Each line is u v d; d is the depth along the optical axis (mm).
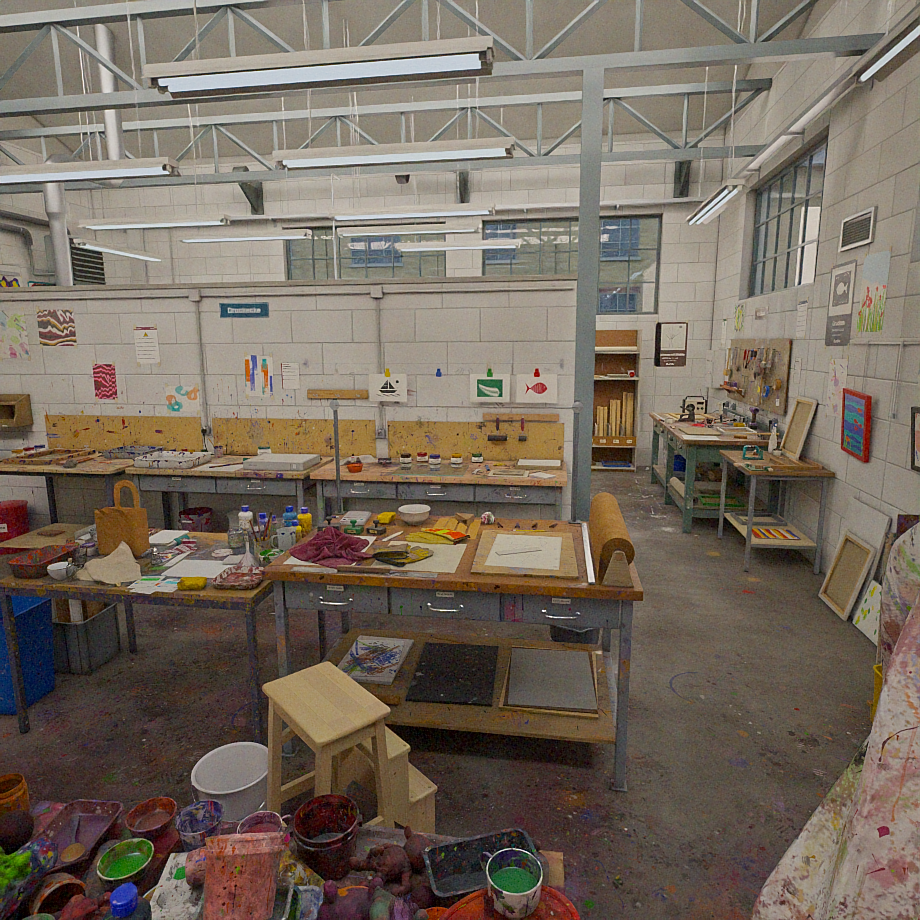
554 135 8191
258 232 6944
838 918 893
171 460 4633
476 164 6750
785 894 1006
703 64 4238
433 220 8670
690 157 6410
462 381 4801
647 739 2812
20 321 5306
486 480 4241
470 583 2399
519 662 3043
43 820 1373
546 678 2897
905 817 889
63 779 2581
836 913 894
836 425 4589
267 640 3771
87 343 5246
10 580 2767
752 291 7095
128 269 9511
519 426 4788
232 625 3974
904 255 3735
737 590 4471
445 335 4759
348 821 1297
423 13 4439
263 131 8395
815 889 978
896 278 3817
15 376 5411
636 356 8529
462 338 4743
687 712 3014
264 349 5008
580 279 4531
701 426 6427
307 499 5182
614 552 2322
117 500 3138
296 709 1950
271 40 4639
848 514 4290
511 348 4698
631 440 8384
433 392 4852
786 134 5345
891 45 2555
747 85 6214
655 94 6361
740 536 5692
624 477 8162
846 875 894
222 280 9310
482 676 2935
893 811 891
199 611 4184
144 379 5222
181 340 5108
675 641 3723
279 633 2617
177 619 4066
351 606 2544
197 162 9054
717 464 7630
